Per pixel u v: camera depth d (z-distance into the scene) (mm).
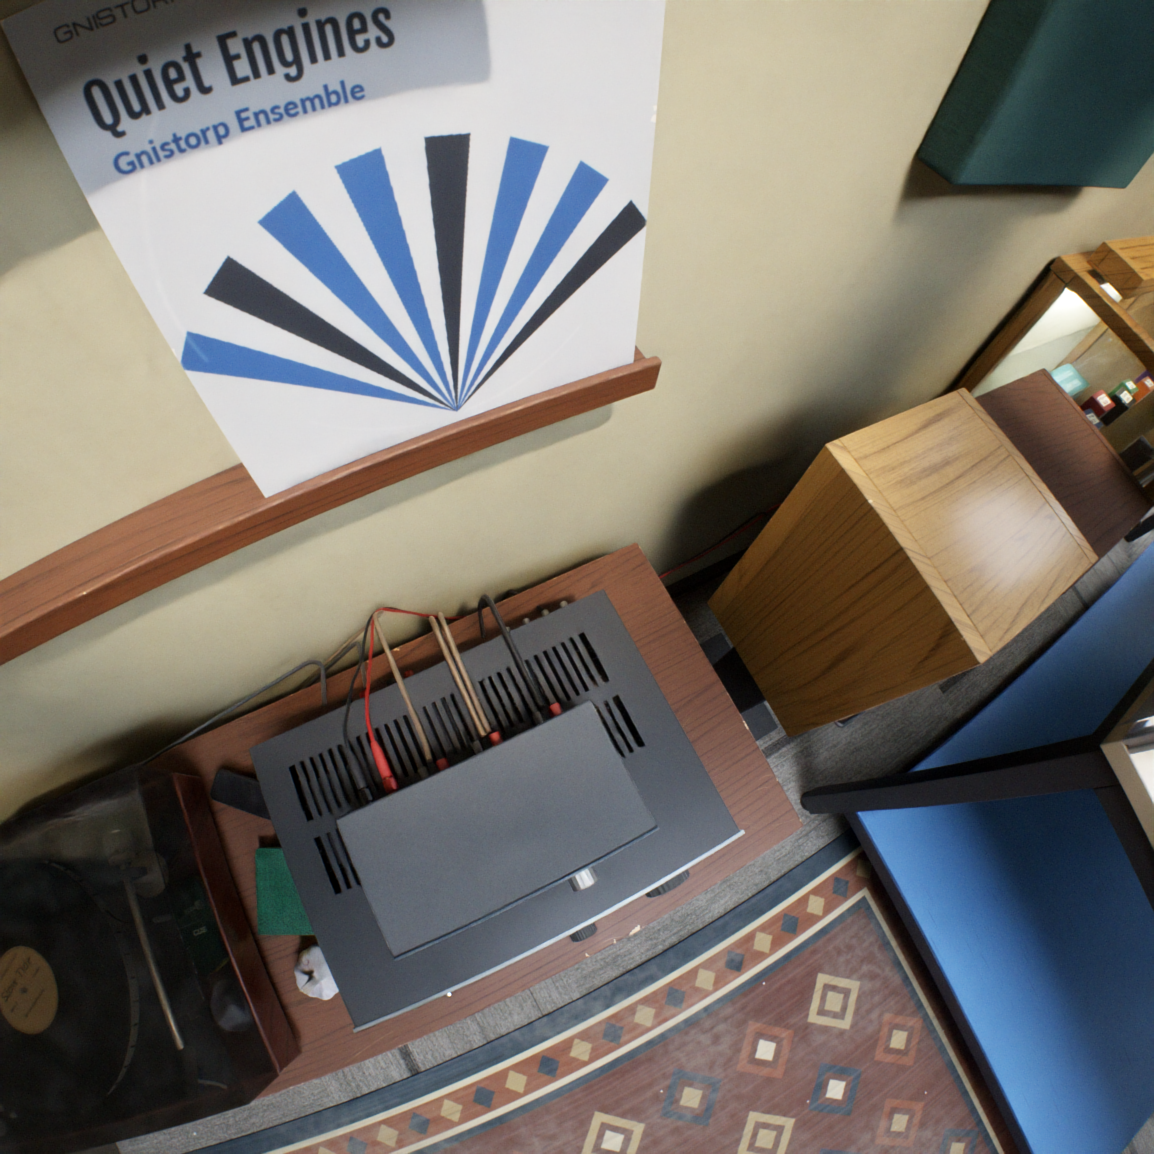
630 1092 961
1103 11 240
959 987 870
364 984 432
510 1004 1033
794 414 813
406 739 527
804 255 487
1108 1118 721
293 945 550
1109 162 436
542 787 459
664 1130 927
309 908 455
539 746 473
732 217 407
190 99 175
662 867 494
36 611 318
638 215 336
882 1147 900
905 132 380
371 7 179
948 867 971
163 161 189
